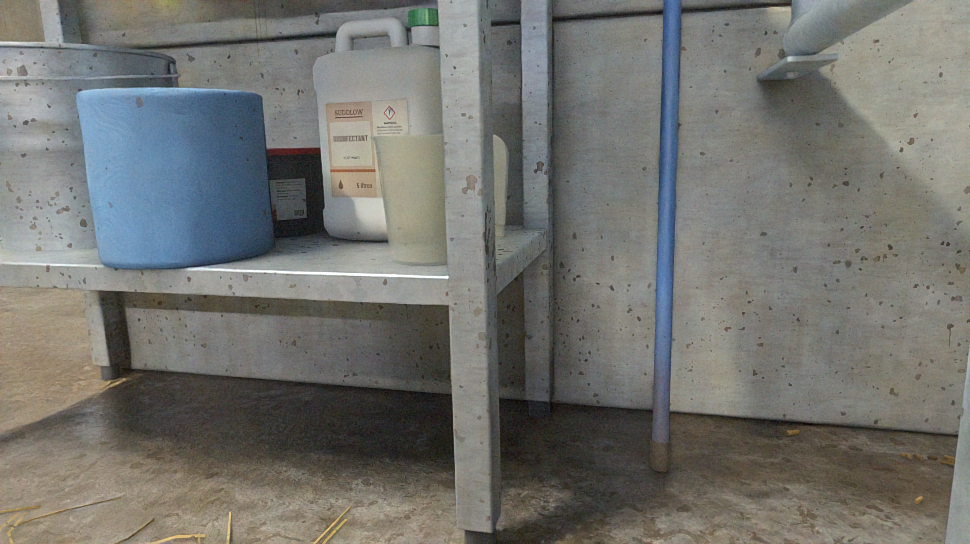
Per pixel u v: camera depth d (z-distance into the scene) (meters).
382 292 0.649
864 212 0.889
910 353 0.908
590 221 0.986
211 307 1.193
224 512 0.773
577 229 0.993
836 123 0.876
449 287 0.626
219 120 0.704
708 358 0.980
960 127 0.841
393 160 0.811
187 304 1.205
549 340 0.981
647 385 1.012
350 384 1.150
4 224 0.848
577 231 0.994
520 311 1.042
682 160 0.936
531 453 0.901
